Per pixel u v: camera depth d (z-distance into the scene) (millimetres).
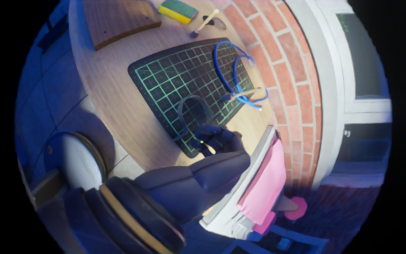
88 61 114
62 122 410
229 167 69
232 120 319
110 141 682
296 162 586
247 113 365
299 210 550
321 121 336
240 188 381
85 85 118
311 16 116
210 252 1242
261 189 482
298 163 573
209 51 271
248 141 367
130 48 162
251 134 378
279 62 353
